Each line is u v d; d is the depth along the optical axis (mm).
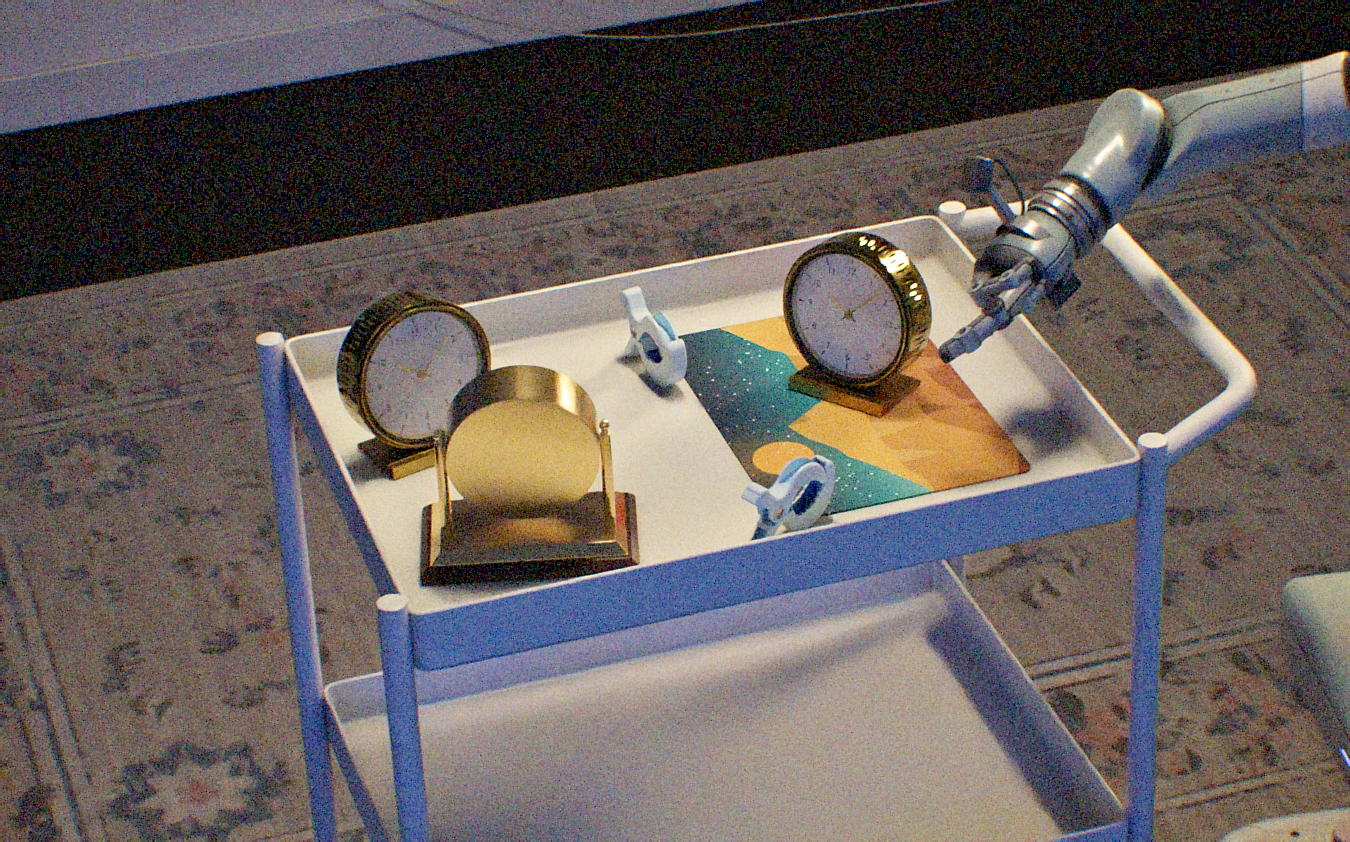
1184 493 4095
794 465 2566
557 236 4701
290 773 3700
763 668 3018
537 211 4765
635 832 2830
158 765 3721
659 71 5137
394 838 2835
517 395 2500
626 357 2818
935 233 2920
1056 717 2871
